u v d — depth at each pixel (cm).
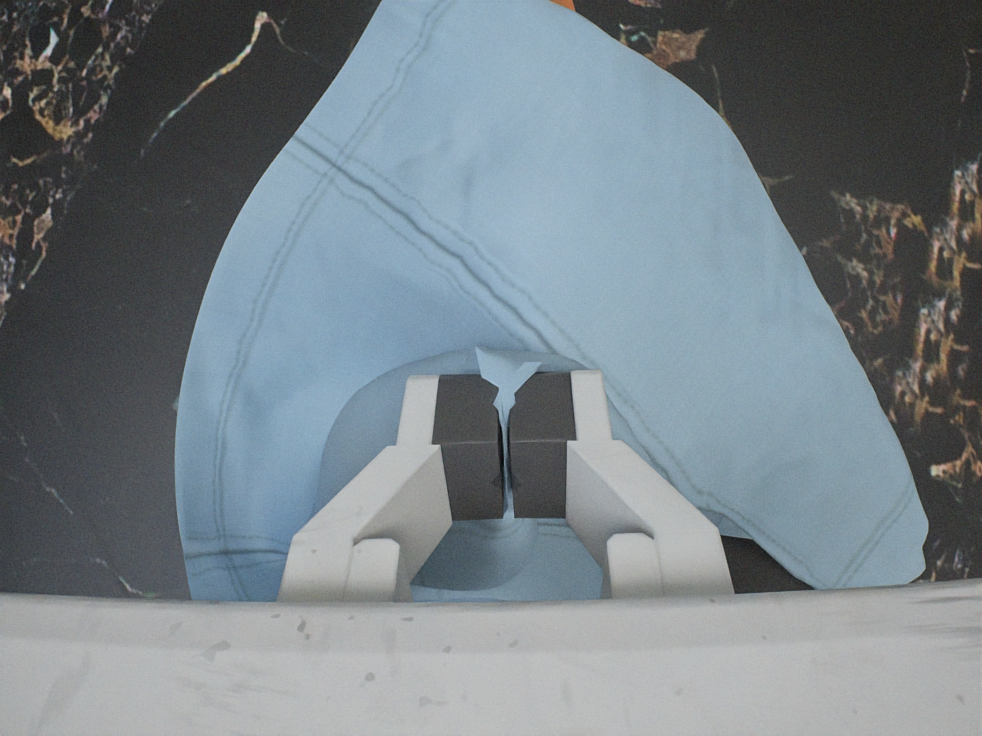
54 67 24.5
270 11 24.7
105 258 23.8
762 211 20.9
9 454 23.2
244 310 21.3
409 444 9.8
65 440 23.3
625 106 18.5
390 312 21.0
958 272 23.9
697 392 19.6
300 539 8.5
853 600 6.7
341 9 24.7
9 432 23.3
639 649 6.4
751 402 20.3
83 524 23.0
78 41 24.6
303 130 20.0
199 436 21.2
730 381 20.1
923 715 5.7
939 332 23.7
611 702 6.0
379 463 9.6
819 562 21.6
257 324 21.6
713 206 19.9
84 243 23.9
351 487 9.2
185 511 20.5
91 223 24.0
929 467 23.3
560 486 10.4
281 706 6.1
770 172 24.2
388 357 22.6
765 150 24.2
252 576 21.9
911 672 6.0
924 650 6.2
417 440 9.9
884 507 21.6
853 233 24.0
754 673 6.2
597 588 19.5
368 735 5.9
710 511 19.8
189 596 22.8
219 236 23.9
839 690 6.0
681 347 19.4
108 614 7.0
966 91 24.5
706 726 5.8
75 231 23.9
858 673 6.1
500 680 6.3
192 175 24.1
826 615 6.6
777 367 20.7
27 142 24.2
